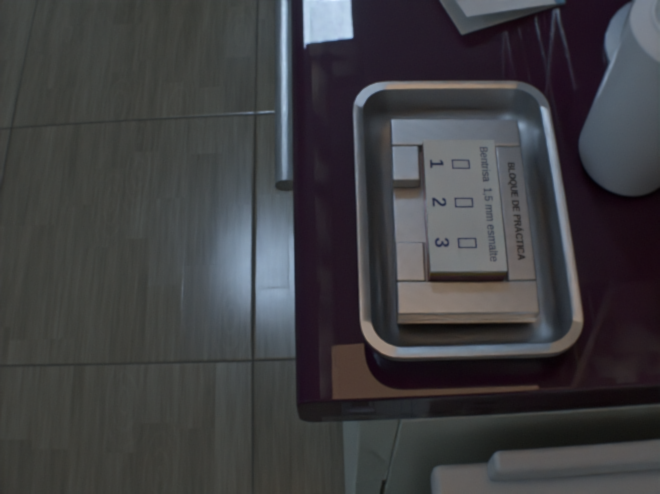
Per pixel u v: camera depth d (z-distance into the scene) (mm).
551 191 348
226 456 1222
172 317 1320
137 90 1516
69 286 1347
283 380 1272
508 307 326
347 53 403
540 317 340
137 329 1312
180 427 1243
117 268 1359
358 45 405
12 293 1344
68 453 1227
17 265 1366
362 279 329
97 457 1224
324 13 415
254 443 1230
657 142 323
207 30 1575
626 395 339
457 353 315
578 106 388
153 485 1205
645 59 292
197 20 1587
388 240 357
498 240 332
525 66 398
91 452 1227
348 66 400
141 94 1512
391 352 316
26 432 1241
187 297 1335
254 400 1259
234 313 1321
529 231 340
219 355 1291
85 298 1337
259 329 1309
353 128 384
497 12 402
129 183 1429
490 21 410
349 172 374
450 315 327
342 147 379
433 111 379
